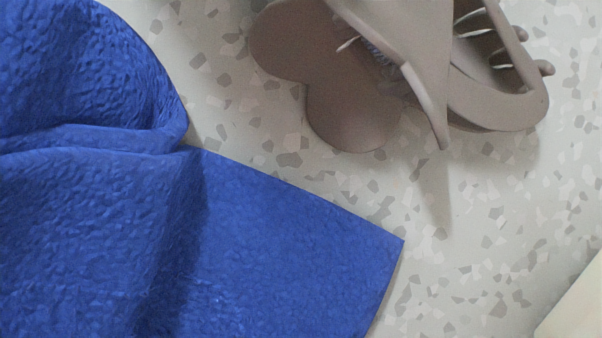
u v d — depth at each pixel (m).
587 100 0.268
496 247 0.267
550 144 0.267
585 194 0.275
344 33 0.218
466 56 0.245
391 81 0.219
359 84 0.229
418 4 0.207
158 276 0.230
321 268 0.244
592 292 0.260
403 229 0.256
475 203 0.262
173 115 0.216
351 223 0.245
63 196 0.188
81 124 0.198
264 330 0.243
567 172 0.271
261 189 0.235
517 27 0.229
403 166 0.253
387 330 0.261
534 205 0.269
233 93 0.234
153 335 0.234
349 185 0.249
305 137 0.242
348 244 0.245
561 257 0.276
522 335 0.277
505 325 0.274
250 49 0.228
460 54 0.245
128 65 0.203
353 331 0.249
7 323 0.193
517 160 0.264
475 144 0.259
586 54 0.265
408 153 0.252
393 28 0.204
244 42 0.232
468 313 0.269
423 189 0.256
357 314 0.249
